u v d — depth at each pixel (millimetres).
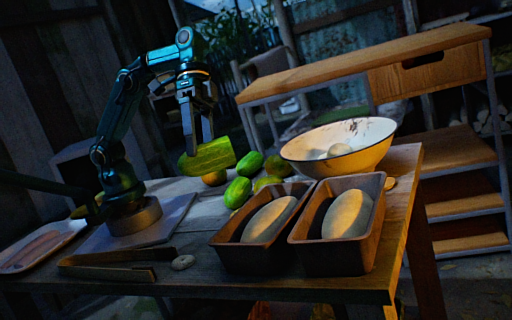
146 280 835
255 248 704
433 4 3065
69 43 3576
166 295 817
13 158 3030
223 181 1264
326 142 1148
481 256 1913
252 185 1175
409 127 2804
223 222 1000
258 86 2006
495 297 1660
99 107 3769
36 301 2844
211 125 840
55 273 1017
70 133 3469
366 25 3316
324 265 665
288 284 687
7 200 2954
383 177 789
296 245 658
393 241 712
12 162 3020
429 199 2013
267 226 766
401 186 897
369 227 636
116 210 1093
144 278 835
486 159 1750
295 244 658
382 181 774
